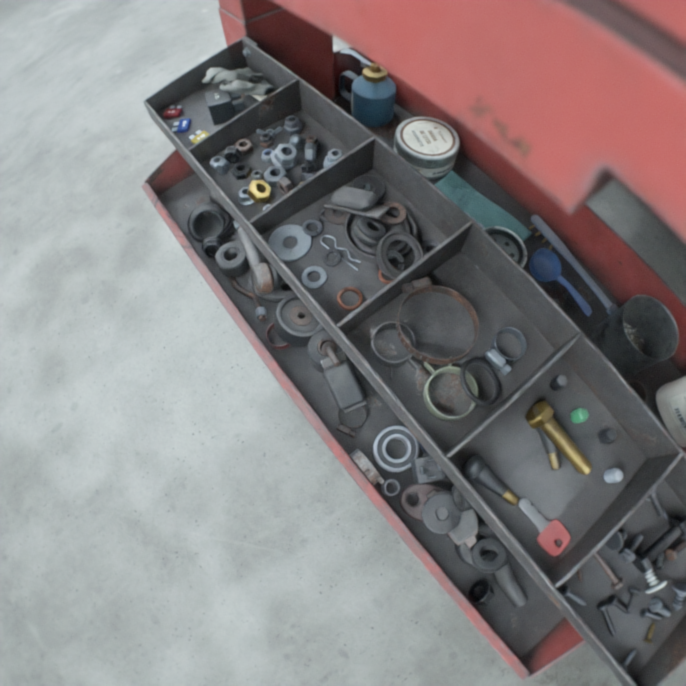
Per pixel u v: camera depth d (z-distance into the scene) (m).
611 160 0.057
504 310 0.325
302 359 0.509
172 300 0.699
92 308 0.697
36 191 0.809
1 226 0.777
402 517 0.443
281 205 0.337
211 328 0.679
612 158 0.057
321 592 0.536
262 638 0.511
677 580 0.244
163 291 0.706
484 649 0.500
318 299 0.330
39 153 0.857
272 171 0.370
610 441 0.277
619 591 0.245
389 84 0.592
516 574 0.415
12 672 0.469
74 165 0.832
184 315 0.688
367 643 0.509
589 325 0.522
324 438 0.438
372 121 0.637
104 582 0.533
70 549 0.549
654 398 0.484
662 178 0.051
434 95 0.081
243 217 0.333
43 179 0.822
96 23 1.092
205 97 0.425
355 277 0.336
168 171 0.583
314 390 0.496
